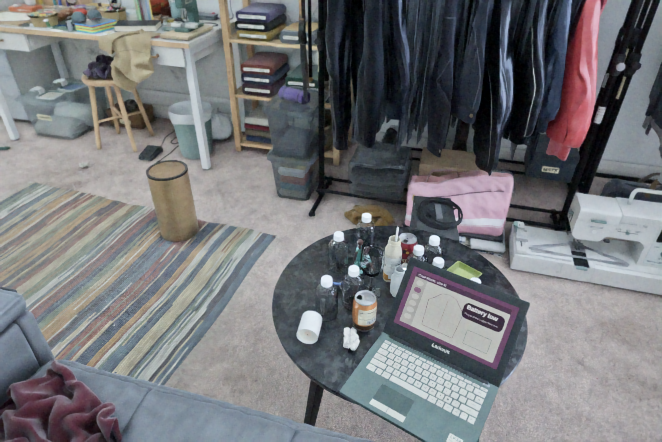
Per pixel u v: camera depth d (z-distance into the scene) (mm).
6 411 954
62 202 2480
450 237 1774
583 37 1545
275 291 1376
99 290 1933
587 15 1522
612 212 1892
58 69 3374
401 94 1779
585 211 1912
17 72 3127
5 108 2985
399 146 2093
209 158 2785
